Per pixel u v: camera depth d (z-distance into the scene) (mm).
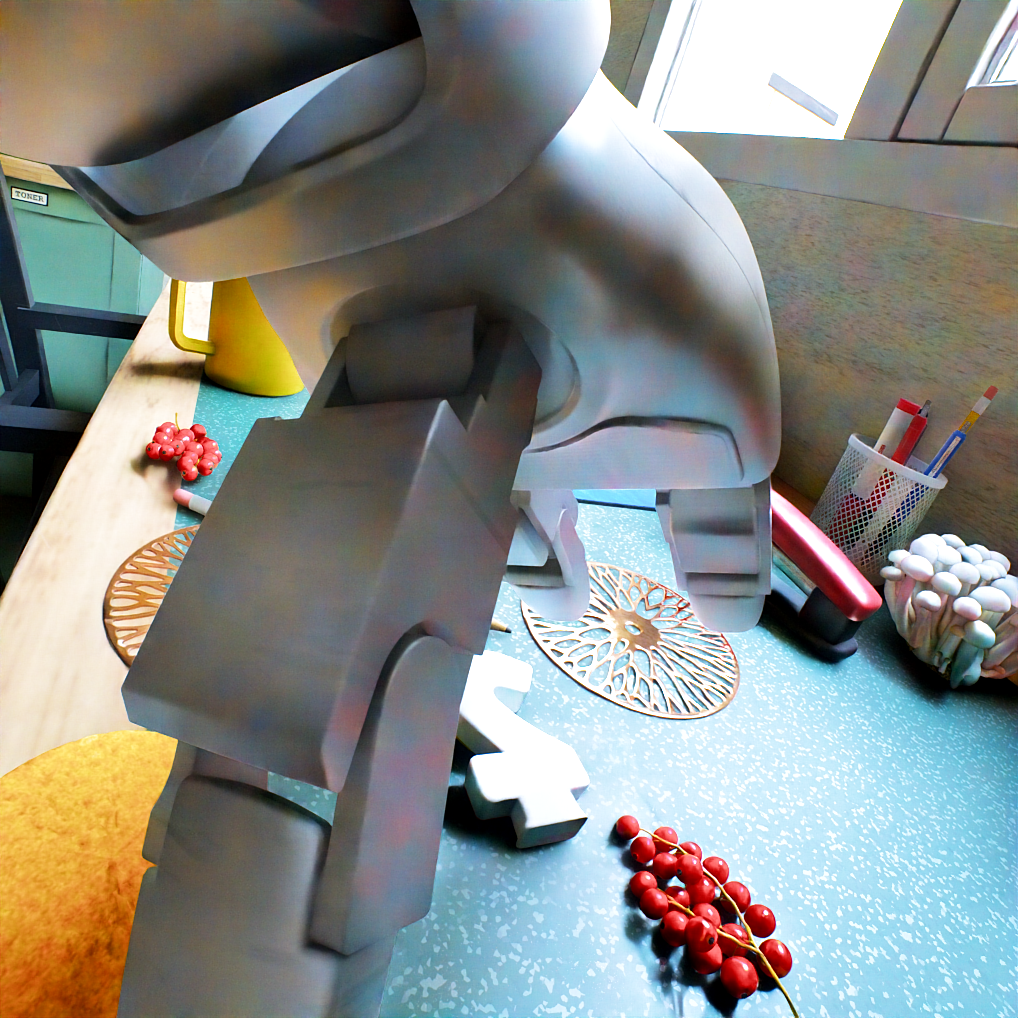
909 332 537
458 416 65
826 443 615
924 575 345
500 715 211
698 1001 150
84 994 102
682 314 74
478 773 185
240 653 50
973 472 476
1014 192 457
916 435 412
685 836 200
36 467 805
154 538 259
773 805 224
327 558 53
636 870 183
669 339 76
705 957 154
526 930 157
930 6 533
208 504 280
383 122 70
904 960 176
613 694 257
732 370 83
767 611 368
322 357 88
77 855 122
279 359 424
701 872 173
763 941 164
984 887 212
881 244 566
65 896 114
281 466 63
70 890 115
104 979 104
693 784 224
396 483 55
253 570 56
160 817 55
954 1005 167
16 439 472
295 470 62
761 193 714
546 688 251
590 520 411
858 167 592
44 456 803
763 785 232
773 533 367
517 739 203
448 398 68
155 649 55
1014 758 297
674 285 72
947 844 227
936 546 361
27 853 118
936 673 359
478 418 66
